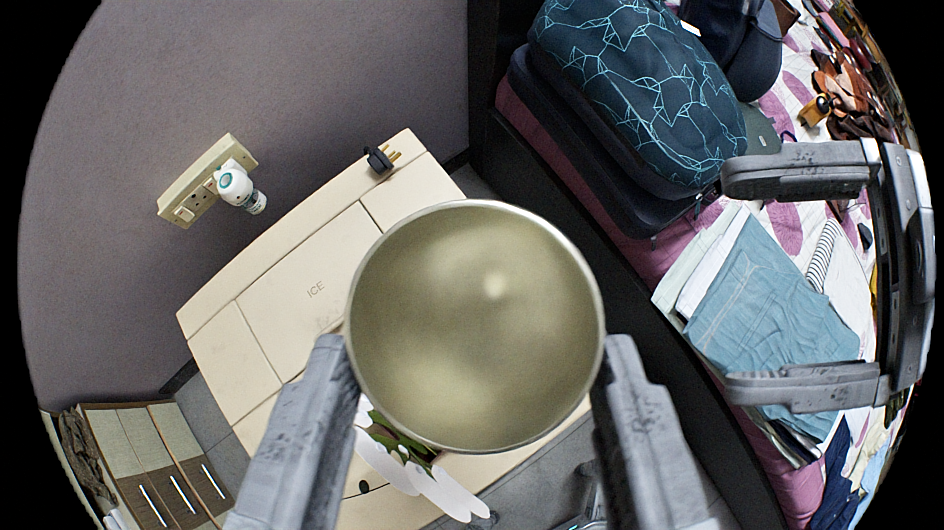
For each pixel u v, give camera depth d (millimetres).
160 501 639
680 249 651
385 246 124
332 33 479
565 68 506
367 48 555
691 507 66
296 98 546
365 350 128
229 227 684
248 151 564
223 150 484
